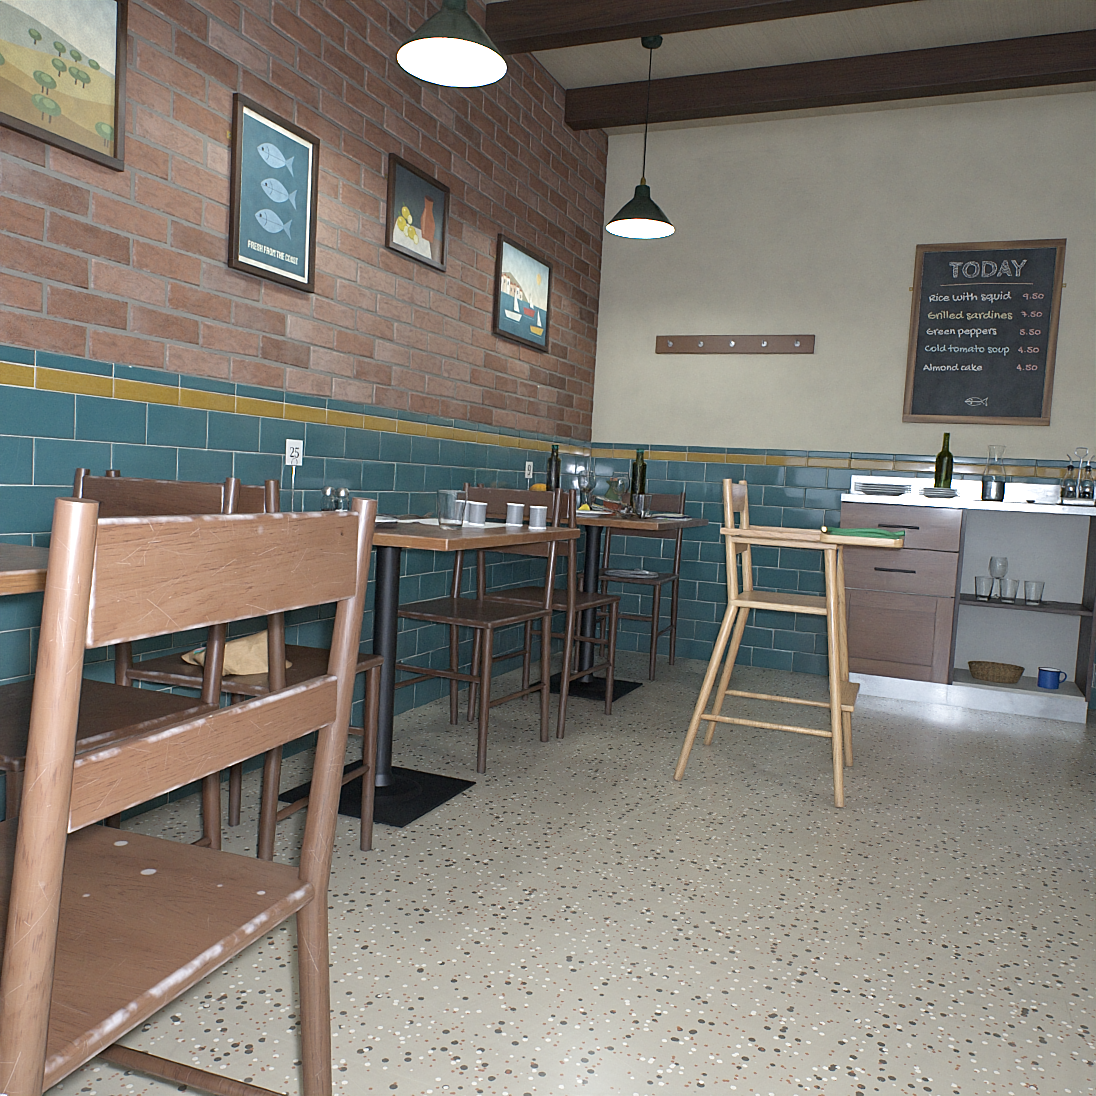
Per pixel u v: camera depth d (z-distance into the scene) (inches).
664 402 193.11
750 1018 62.99
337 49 111.67
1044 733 146.64
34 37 75.62
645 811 101.73
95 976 30.78
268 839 71.48
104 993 29.84
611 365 197.11
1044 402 165.95
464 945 70.63
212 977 64.35
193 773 29.96
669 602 194.61
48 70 76.98
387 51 120.83
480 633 134.72
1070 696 153.78
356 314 119.38
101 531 24.78
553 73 166.66
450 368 142.17
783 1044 60.24
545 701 125.36
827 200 179.20
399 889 79.46
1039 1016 65.22
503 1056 57.38
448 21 91.63
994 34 144.11
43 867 24.59
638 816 100.09
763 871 87.45
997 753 133.35
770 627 186.87
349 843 88.61
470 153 142.57
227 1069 54.70
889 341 176.08
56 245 79.48
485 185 147.76
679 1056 58.36
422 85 129.27
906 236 174.16
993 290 168.72
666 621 194.99
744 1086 55.78
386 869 83.30
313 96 108.28
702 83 163.35
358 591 37.59
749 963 70.31
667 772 116.00
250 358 102.22
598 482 199.37
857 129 176.60
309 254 108.89
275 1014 60.43
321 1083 39.20
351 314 118.17
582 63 162.03
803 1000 65.59
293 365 108.84
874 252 176.40
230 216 97.24
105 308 84.38
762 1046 59.90
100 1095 51.88
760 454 186.13
